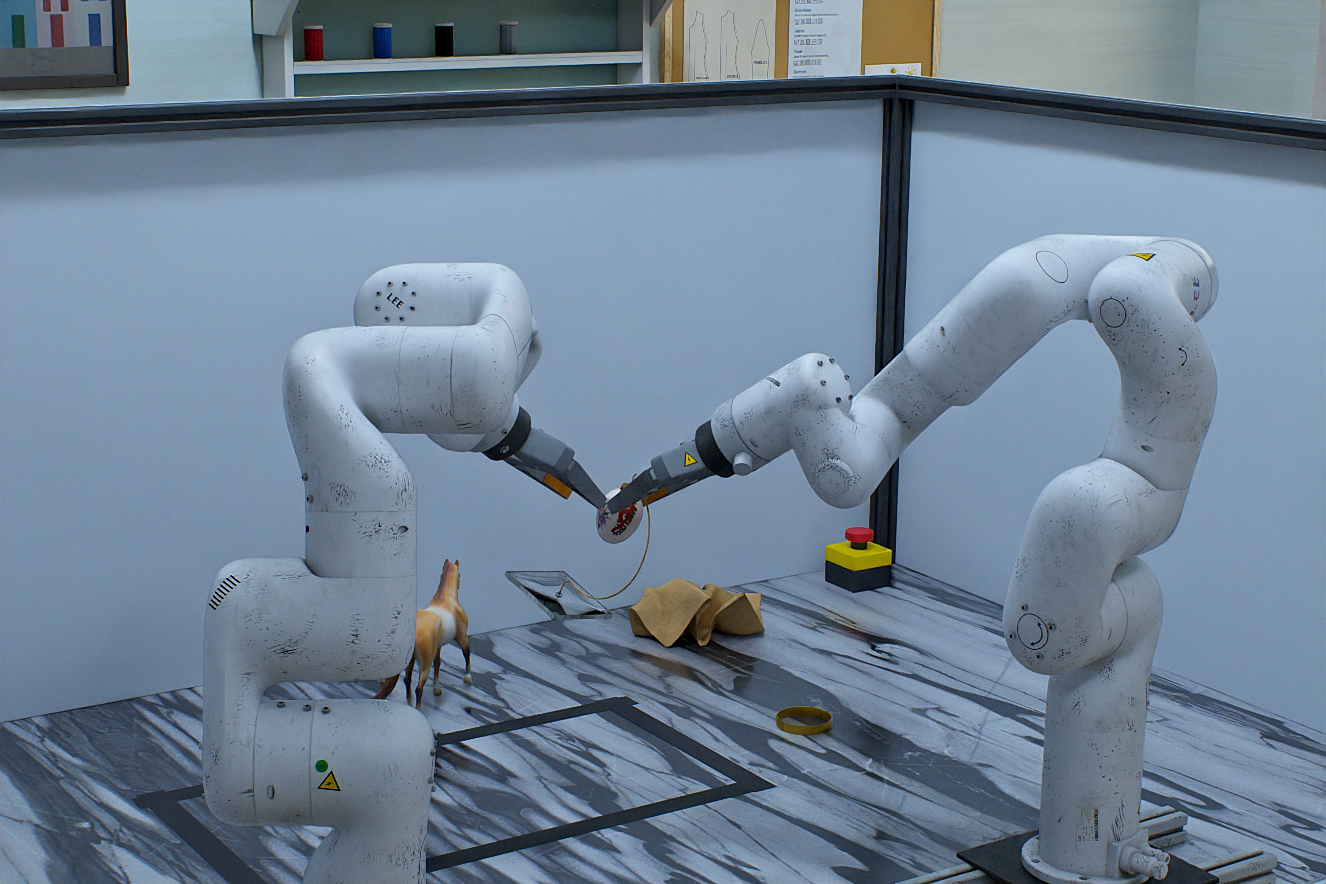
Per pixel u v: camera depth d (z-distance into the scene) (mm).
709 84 2908
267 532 2724
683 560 3082
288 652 1638
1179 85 4382
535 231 2844
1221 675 2731
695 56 3708
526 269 2848
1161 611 2079
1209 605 2734
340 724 1647
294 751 1635
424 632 2576
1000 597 3067
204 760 1647
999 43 4097
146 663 2672
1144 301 1924
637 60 3561
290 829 2300
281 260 2660
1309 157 2519
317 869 1672
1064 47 4190
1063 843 2108
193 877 2185
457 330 1709
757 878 2198
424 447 2820
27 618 2579
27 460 2540
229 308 2637
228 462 2677
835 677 2774
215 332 2633
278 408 2698
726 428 2207
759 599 2990
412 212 2743
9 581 2558
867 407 2220
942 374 2078
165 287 2588
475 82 3492
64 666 2616
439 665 2681
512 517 2914
